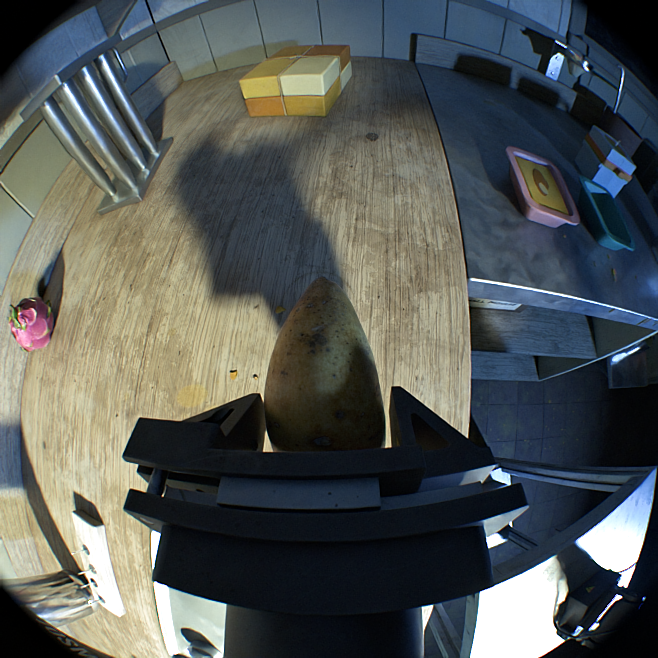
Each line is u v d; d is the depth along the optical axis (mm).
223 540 52
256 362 251
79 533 176
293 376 102
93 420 241
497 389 1035
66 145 202
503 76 400
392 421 119
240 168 333
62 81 98
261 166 330
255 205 307
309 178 315
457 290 258
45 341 257
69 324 284
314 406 98
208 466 66
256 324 262
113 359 262
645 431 821
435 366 238
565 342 618
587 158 285
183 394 246
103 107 205
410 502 62
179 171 348
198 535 53
